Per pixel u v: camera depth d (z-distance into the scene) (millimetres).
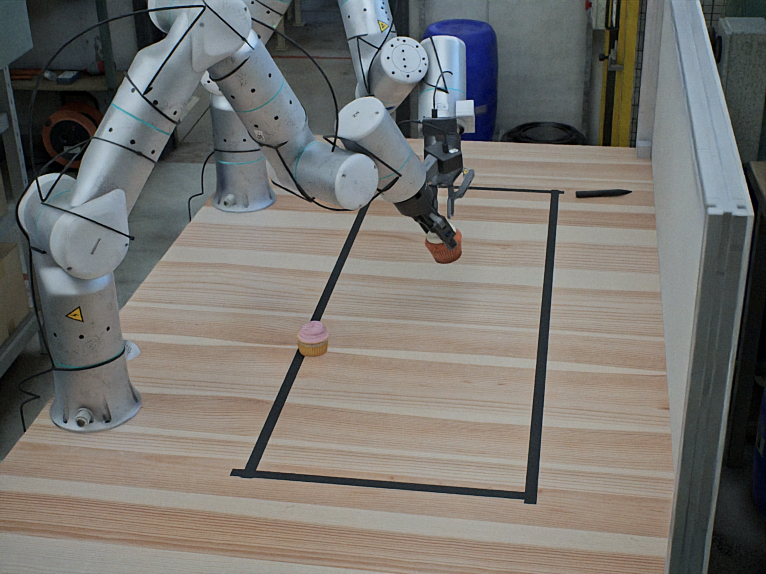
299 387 2113
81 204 1802
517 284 2453
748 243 1205
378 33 2437
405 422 2005
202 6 1763
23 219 1900
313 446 1948
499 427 1985
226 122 2739
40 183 1899
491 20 4842
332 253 2609
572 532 1736
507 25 4843
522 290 2429
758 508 2930
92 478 1883
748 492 3053
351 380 2130
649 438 1945
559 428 1978
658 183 2712
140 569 1685
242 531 1756
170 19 1840
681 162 2083
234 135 2751
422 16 4822
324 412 2038
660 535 1725
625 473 1861
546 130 4792
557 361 2172
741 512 2981
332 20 7467
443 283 2466
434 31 4562
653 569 1659
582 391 2079
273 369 2171
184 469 1899
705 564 1397
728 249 1214
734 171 1295
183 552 1716
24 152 5394
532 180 2962
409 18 4883
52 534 1760
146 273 4287
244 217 2798
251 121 2008
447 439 1957
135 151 1799
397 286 2458
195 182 5067
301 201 2877
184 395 2098
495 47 4597
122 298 4115
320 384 2121
